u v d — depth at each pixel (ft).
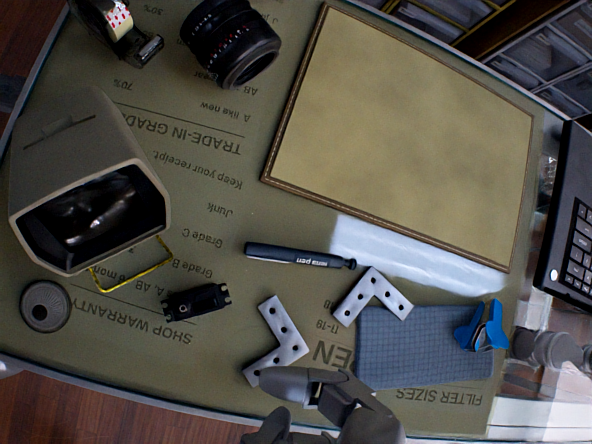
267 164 1.173
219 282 1.117
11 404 3.293
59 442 3.394
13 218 0.638
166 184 1.098
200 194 1.124
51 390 3.439
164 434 3.724
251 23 0.981
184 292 1.055
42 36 3.692
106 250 0.886
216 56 0.990
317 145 1.218
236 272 1.134
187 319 1.081
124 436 3.602
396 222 1.273
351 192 1.236
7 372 1.530
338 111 1.250
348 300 1.200
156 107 1.107
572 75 4.100
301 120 1.211
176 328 1.070
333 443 0.899
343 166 1.237
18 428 3.282
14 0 3.607
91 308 1.007
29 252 0.722
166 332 1.061
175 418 3.776
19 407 3.315
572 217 1.480
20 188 0.671
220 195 1.140
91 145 0.731
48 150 0.728
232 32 0.964
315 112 1.226
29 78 1.003
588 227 1.502
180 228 1.099
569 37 3.572
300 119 1.210
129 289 1.043
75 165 0.696
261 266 1.157
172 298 1.006
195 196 1.119
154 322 1.054
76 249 0.862
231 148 1.162
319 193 1.206
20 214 0.642
